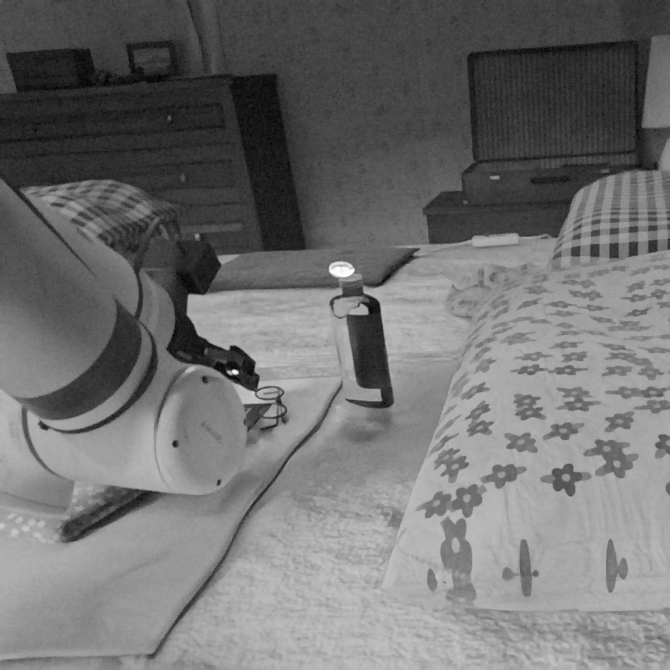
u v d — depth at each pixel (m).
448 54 3.172
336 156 3.387
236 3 3.144
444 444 0.625
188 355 0.869
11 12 3.221
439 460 0.608
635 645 0.636
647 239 1.332
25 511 0.726
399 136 3.331
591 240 1.349
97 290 0.560
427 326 1.435
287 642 0.665
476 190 2.964
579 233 1.366
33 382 0.549
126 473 0.649
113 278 0.739
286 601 0.717
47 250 0.518
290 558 0.780
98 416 0.589
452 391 0.726
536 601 0.590
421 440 1.003
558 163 3.216
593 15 3.070
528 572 0.568
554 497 0.560
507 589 0.577
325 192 3.461
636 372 0.660
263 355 1.381
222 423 0.667
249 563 0.777
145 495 0.908
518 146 3.262
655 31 3.080
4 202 0.489
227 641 0.671
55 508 0.716
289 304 1.640
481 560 0.564
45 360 0.539
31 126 2.960
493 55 3.150
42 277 0.513
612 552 0.563
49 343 0.533
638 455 0.573
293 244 3.438
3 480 0.678
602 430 0.590
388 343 1.369
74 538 0.832
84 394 0.570
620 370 0.662
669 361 0.679
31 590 0.751
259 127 3.105
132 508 0.882
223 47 3.222
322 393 1.152
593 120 3.204
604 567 0.567
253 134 3.051
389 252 1.884
